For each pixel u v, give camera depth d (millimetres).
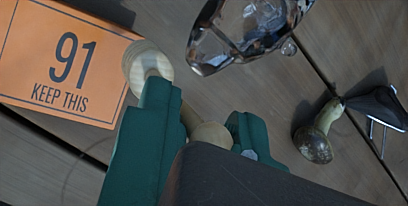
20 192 249
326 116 393
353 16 397
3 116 229
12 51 206
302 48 372
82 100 239
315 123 392
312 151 377
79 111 240
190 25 288
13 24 202
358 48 419
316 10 361
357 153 484
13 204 249
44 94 224
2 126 230
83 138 266
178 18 281
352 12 394
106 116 251
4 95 210
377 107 427
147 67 198
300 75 375
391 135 528
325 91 405
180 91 137
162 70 200
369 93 446
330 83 408
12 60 207
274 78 355
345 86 425
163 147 110
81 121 242
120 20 256
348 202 52
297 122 393
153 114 118
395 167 569
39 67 217
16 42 205
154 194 93
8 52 204
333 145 445
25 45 209
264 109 360
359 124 467
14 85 212
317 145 373
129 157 100
